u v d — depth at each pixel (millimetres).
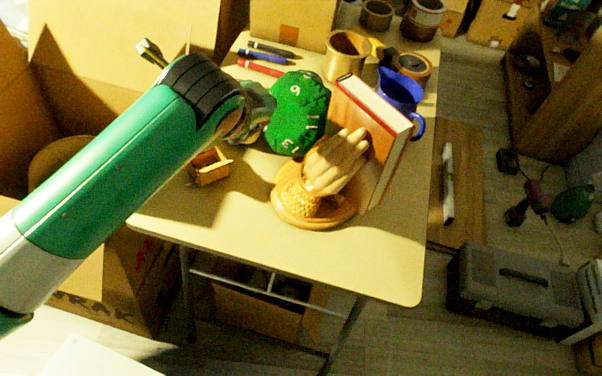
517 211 1771
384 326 1460
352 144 630
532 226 1833
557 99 1828
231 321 1329
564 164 2083
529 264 1487
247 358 1330
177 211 767
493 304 1421
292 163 853
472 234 1718
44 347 1264
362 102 614
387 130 592
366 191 697
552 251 1765
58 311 1332
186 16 1087
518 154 2104
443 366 1405
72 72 1023
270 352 1351
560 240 1807
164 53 982
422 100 1069
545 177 2033
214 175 805
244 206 795
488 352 1457
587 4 2063
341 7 1292
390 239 797
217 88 399
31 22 991
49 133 1165
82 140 1075
